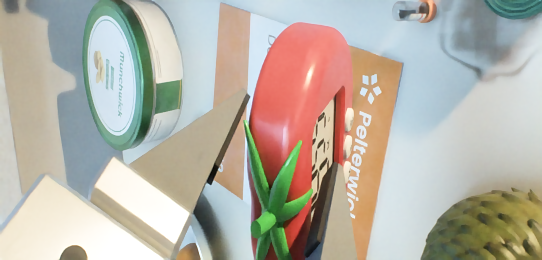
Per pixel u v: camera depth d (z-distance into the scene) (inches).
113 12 24.59
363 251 19.00
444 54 15.61
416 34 16.18
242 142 23.16
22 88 31.48
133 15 24.22
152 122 25.22
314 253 5.83
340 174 6.50
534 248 11.42
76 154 34.89
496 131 14.82
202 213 26.72
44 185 3.96
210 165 5.41
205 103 24.99
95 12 25.95
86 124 35.47
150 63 23.95
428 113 16.32
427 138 16.48
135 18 24.17
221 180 24.79
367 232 18.72
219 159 5.66
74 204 4.00
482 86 14.91
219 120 5.88
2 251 3.55
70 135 34.44
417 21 16.09
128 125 25.30
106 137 27.37
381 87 17.28
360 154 18.38
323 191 6.45
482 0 13.68
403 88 16.83
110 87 26.06
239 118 6.15
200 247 23.53
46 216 3.84
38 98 32.39
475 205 12.94
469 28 14.90
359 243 19.08
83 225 3.94
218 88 23.81
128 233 4.10
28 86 31.80
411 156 17.02
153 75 24.17
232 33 22.46
